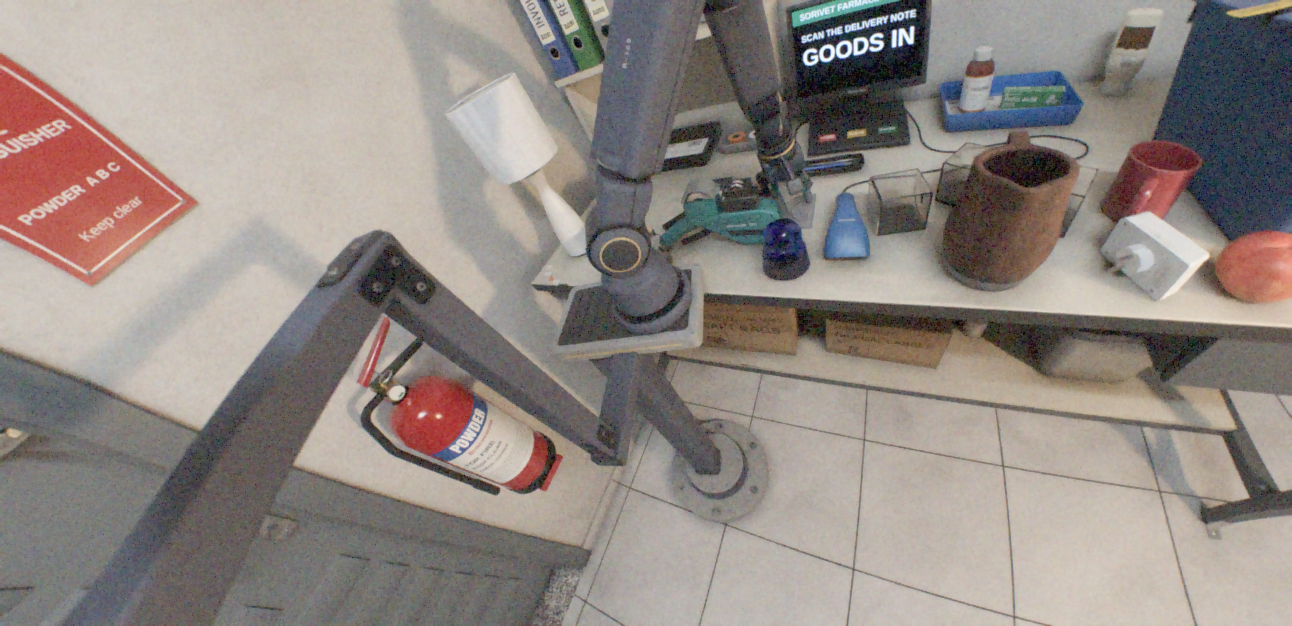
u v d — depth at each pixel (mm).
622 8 304
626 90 331
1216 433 677
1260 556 611
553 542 1069
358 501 604
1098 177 500
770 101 503
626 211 391
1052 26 618
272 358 144
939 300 480
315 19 506
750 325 1188
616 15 311
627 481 1380
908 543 945
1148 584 673
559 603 1165
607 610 1107
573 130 1055
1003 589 798
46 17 285
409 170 666
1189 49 385
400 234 662
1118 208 433
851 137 781
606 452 422
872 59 714
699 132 1096
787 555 1039
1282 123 288
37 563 339
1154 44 556
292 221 515
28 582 334
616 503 1337
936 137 709
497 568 1028
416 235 688
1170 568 670
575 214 857
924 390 1011
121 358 358
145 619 80
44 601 343
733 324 1219
